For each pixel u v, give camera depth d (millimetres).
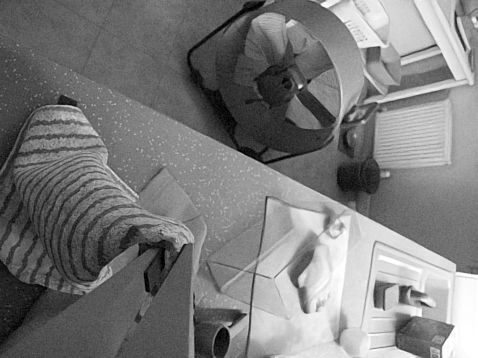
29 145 284
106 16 1245
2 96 308
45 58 336
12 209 305
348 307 738
